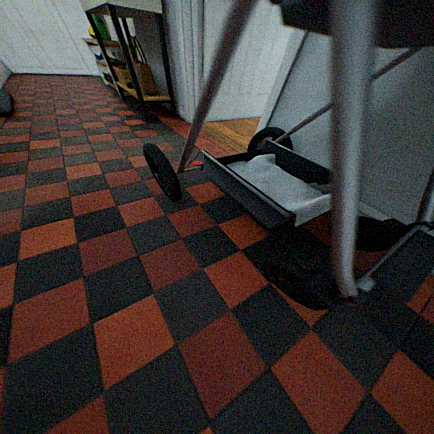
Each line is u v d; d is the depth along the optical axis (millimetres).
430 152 373
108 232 504
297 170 497
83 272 415
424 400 300
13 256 428
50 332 326
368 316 393
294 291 318
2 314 340
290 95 559
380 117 409
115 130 1066
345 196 136
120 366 300
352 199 135
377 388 306
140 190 658
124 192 641
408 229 363
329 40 412
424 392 307
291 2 137
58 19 1903
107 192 634
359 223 446
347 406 287
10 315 340
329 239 555
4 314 340
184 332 343
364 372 321
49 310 352
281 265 333
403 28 150
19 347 307
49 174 685
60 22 1926
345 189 132
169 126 1200
